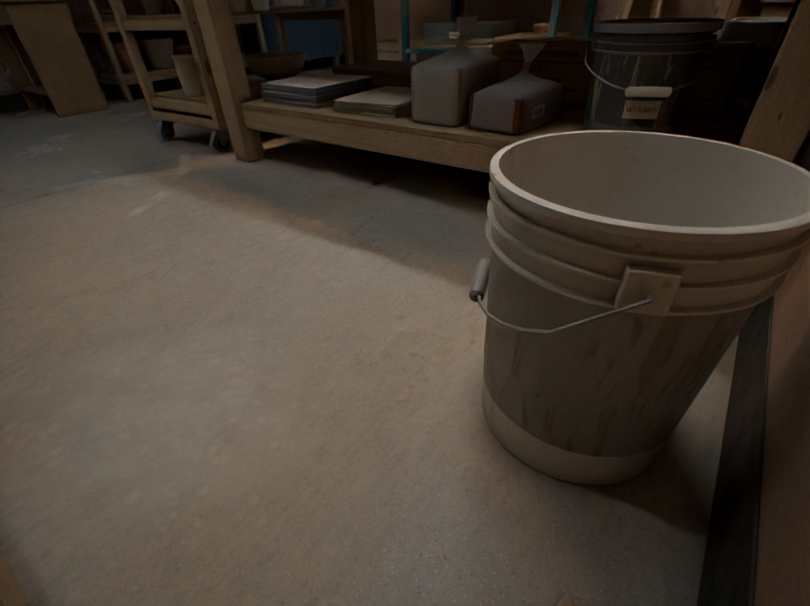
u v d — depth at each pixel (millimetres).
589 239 341
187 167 1687
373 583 454
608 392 426
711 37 891
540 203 353
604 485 536
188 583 460
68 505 539
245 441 609
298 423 632
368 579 458
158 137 2109
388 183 1459
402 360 736
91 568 476
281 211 1291
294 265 1019
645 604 430
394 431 614
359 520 510
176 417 649
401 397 667
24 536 508
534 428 512
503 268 446
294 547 487
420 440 600
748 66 1377
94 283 982
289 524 509
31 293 956
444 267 987
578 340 402
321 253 1063
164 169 1676
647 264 331
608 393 427
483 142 1087
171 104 1871
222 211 1307
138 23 1708
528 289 415
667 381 410
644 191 549
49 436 628
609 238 331
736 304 350
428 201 1316
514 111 1048
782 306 609
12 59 2700
